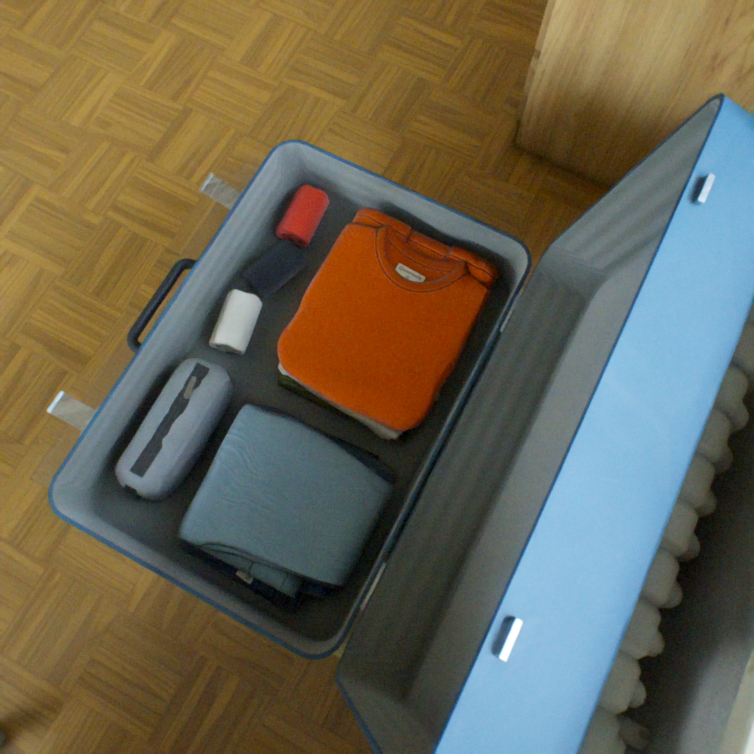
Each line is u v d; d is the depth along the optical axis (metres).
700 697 0.615
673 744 0.622
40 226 1.566
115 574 1.335
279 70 1.698
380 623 0.868
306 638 0.967
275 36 1.730
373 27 1.738
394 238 1.090
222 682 1.277
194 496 1.034
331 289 1.054
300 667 1.285
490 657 0.481
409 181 1.602
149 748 1.244
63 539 1.356
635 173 0.791
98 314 1.501
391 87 1.683
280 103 1.668
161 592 1.325
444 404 1.077
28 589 1.327
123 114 1.659
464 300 1.050
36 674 1.281
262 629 0.872
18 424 1.426
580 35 1.273
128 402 1.014
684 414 0.551
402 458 1.051
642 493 0.530
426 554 0.895
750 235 0.599
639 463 0.534
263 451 0.968
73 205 1.583
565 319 1.000
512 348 0.979
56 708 1.264
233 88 1.682
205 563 1.004
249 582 0.930
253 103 1.668
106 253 1.546
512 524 0.824
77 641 1.299
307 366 1.016
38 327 1.491
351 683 0.816
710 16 1.121
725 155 0.609
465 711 0.470
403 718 0.747
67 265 1.537
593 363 0.859
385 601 0.875
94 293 1.516
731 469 0.791
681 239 0.582
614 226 0.891
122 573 1.336
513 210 1.579
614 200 0.849
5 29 1.736
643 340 0.556
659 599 0.610
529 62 1.706
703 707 0.602
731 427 0.662
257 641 1.299
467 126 1.648
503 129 1.646
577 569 0.507
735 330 0.577
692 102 1.283
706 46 1.171
